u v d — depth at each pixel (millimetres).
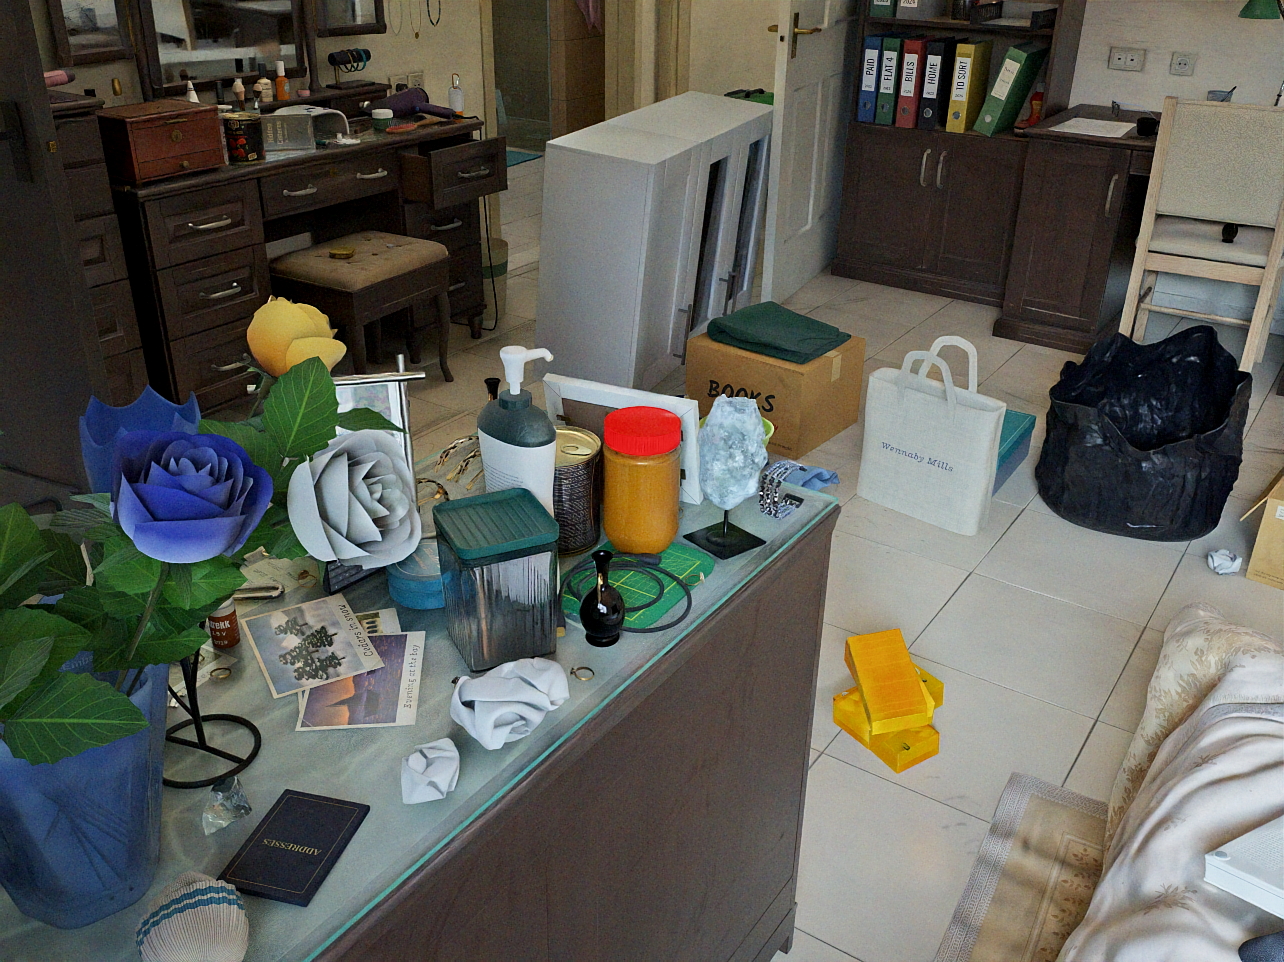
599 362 3644
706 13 5669
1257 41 4086
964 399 2951
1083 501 2962
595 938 1199
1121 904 1294
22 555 667
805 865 1952
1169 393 3131
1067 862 1963
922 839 2010
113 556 577
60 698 578
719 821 1405
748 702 1381
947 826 2039
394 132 3616
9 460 2678
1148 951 1135
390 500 639
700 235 3826
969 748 2227
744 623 1304
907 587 2741
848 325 4400
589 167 3384
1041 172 4021
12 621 649
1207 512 2896
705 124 3841
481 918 1000
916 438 2971
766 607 1346
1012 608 2667
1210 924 1163
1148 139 3818
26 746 563
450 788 959
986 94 4641
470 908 979
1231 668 1608
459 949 984
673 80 5468
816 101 4481
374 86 3881
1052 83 4241
